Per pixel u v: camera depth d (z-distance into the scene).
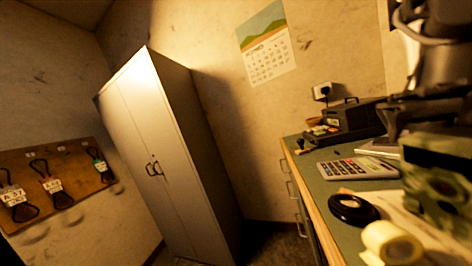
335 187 0.306
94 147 1.021
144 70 0.701
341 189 0.294
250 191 1.142
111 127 0.982
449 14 0.122
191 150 0.781
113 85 0.832
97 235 0.963
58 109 0.946
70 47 1.101
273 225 1.142
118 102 0.863
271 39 0.763
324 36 0.676
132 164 1.023
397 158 0.322
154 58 0.692
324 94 0.705
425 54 0.170
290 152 0.595
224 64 0.908
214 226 0.864
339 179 0.319
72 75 1.066
